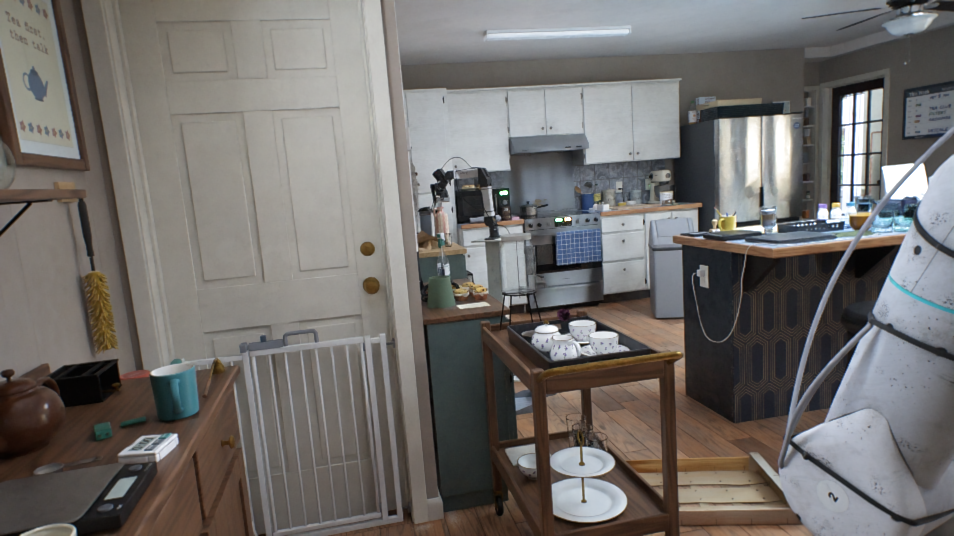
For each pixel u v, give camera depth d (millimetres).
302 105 2177
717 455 2726
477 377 2366
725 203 5792
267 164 2180
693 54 6432
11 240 1412
